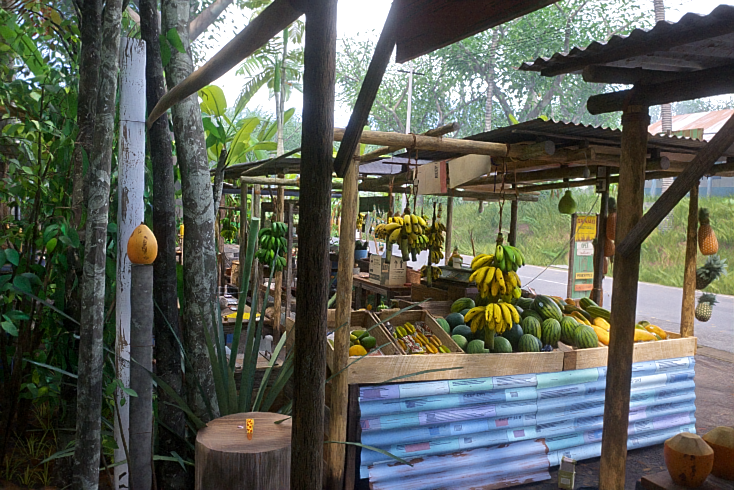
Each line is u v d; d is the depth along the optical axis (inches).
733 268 582.84
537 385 152.28
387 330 146.75
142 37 122.13
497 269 142.32
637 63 80.18
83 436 94.27
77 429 94.69
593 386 160.98
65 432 137.32
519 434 150.10
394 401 135.14
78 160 135.55
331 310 148.18
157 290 128.53
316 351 57.02
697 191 181.52
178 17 130.49
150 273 108.41
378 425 132.83
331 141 56.67
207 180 134.99
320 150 55.80
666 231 674.49
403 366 136.92
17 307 185.73
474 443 143.89
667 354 175.02
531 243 837.14
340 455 129.28
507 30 1112.16
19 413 162.05
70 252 136.12
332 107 56.45
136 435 108.01
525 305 180.50
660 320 376.13
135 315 107.38
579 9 1037.29
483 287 142.55
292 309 381.38
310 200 56.05
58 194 184.66
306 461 57.56
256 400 154.46
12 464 142.57
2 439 135.20
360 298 227.42
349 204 125.37
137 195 120.51
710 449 74.73
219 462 102.49
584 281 340.87
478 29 34.11
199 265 134.47
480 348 147.25
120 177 119.26
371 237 1171.90
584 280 340.82
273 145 609.53
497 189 248.73
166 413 131.09
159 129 123.44
